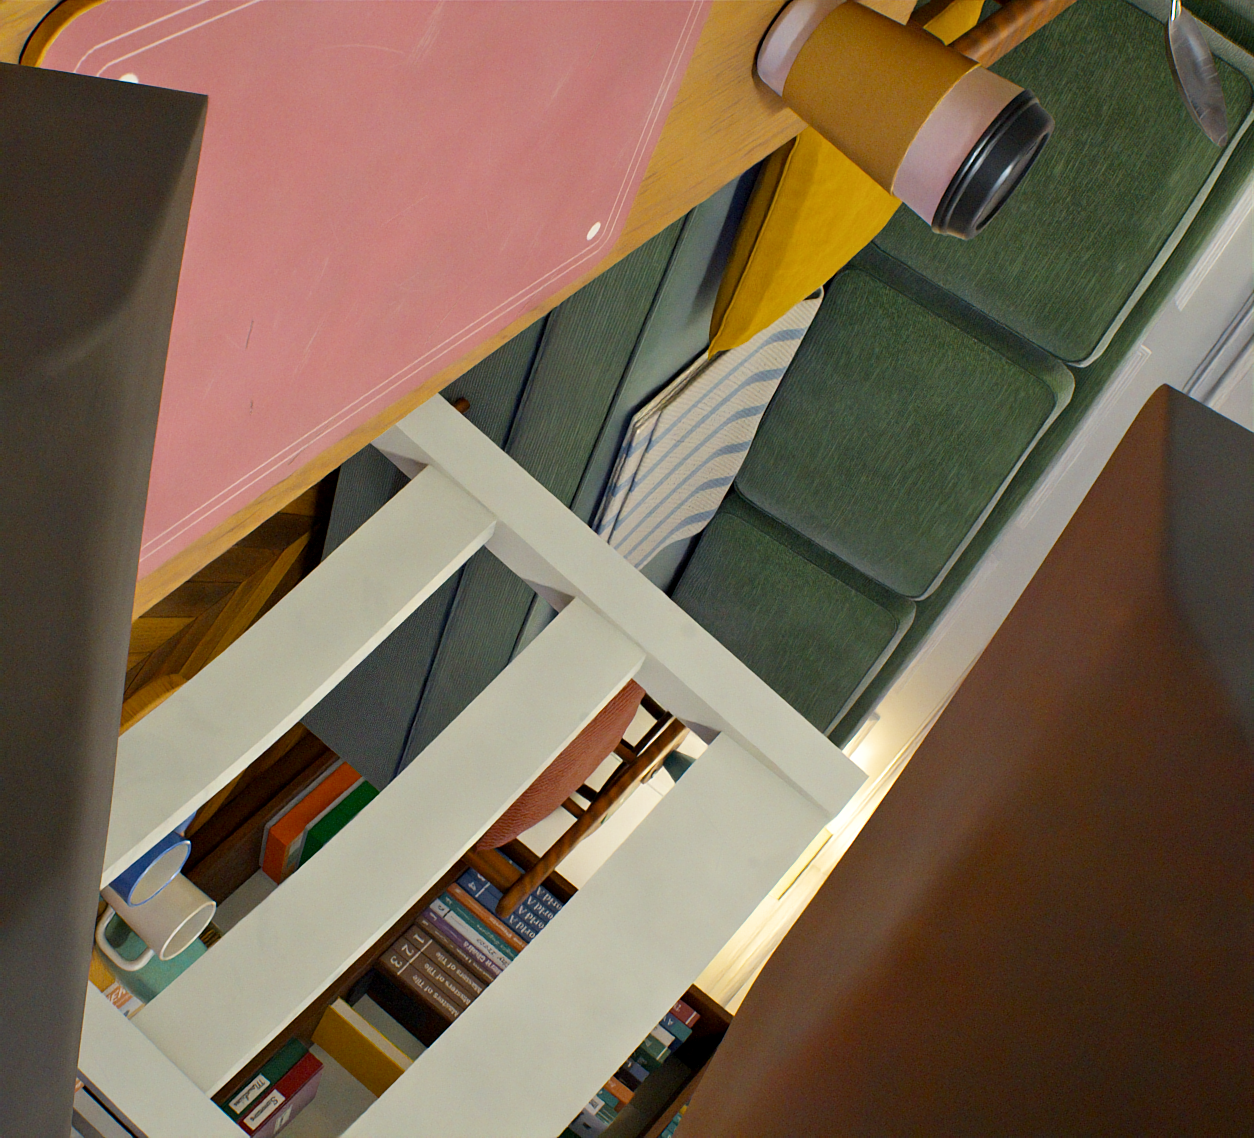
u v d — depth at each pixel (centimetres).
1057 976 5.6
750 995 11.4
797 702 304.4
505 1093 77.1
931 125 57.6
